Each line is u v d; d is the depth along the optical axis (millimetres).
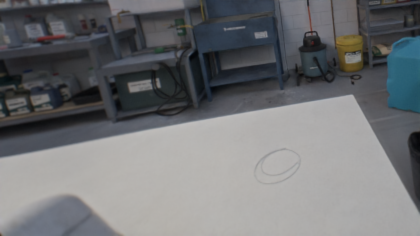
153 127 2390
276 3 3398
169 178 634
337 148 677
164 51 2819
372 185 548
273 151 685
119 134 2341
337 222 475
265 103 2635
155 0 2698
